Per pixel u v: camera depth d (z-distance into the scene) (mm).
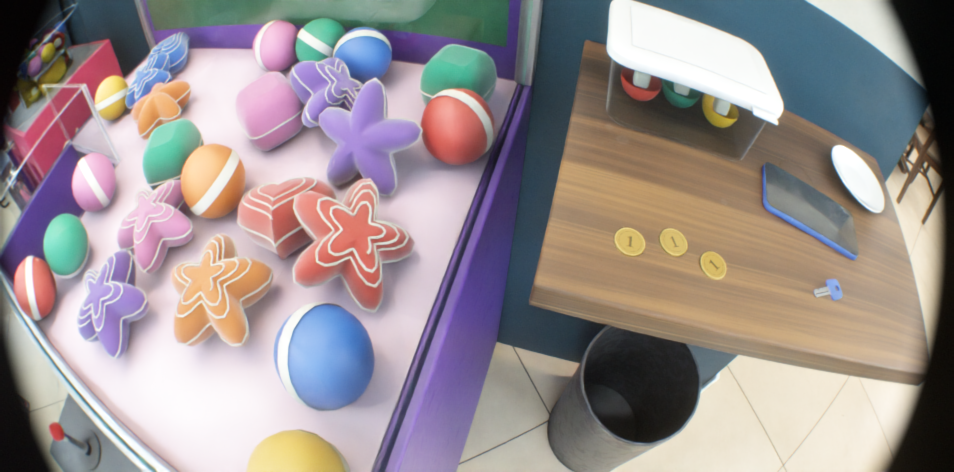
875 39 332
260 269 361
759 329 300
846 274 328
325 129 437
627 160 406
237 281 347
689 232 357
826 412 1070
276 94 463
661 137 430
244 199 397
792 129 465
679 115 455
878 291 313
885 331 284
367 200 378
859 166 416
